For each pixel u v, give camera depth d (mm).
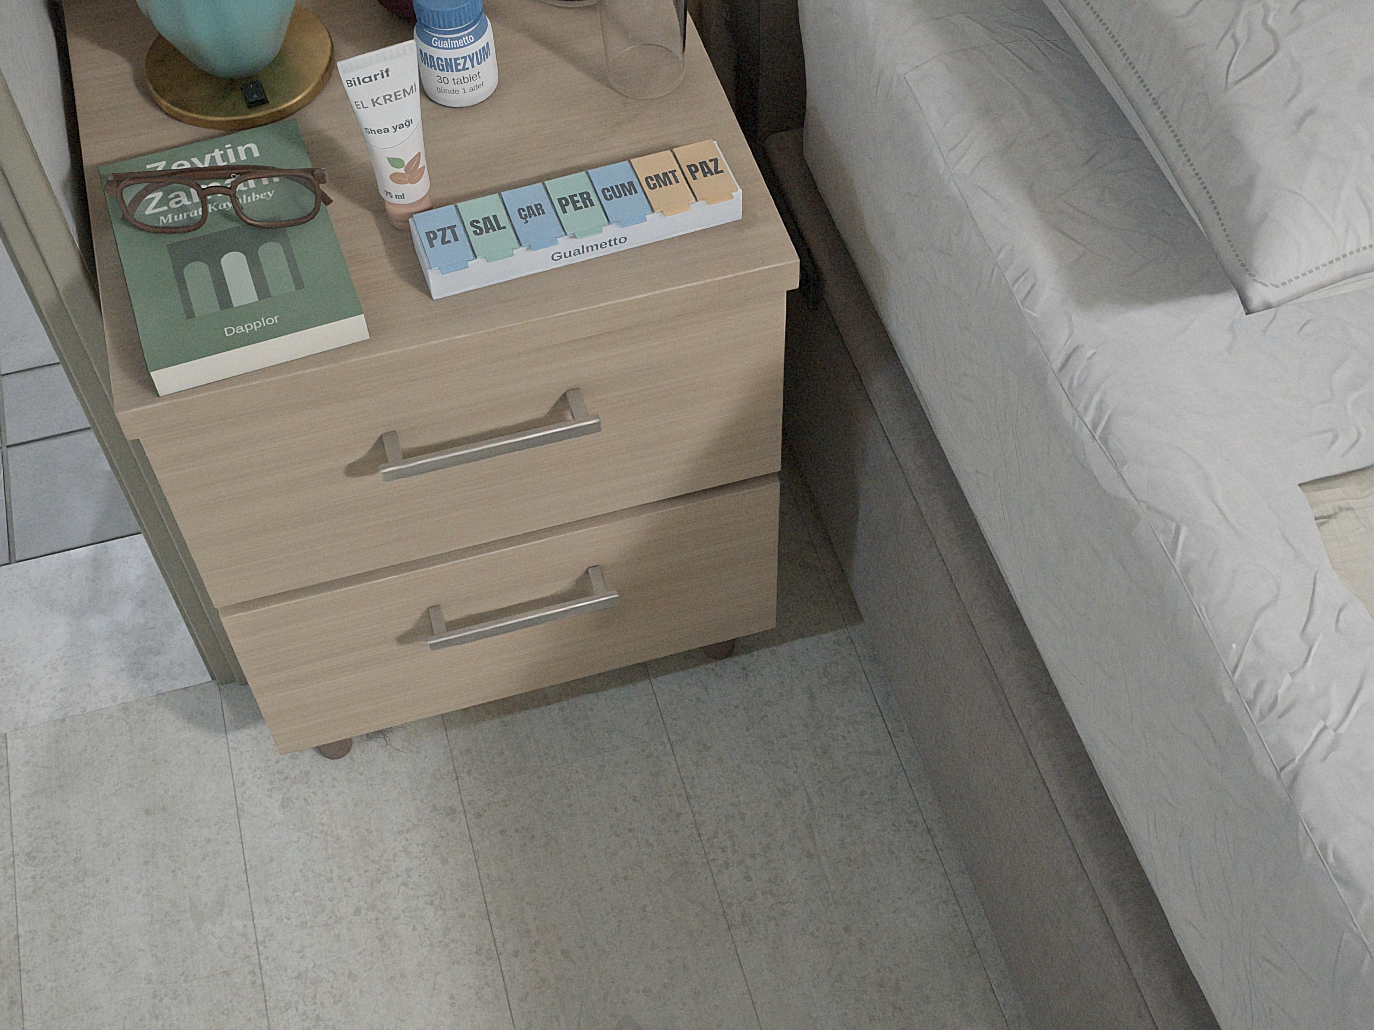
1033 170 1101
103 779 1573
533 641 1443
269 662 1362
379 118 1107
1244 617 907
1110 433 987
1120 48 1039
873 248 1274
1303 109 942
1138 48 1025
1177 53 996
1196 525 942
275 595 1313
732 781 1557
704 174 1165
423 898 1499
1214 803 913
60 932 1489
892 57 1184
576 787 1557
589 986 1450
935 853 1512
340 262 1132
